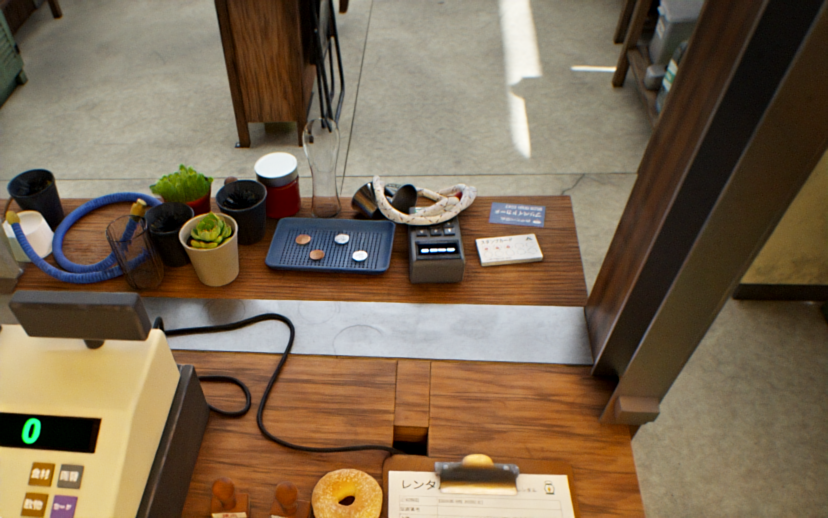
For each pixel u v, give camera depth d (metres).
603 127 2.646
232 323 0.906
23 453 0.602
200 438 0.786
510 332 0.847
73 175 2.879
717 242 0.524
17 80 3.451
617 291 0.729
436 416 0.782
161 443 0.679
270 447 0.783
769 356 1.874
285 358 0.859
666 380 0.672
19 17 3.929
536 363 0.818
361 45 3.313
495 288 0.898
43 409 0.614
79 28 3.842
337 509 0.692
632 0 2.877
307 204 1.062
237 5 2.380
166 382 0.684
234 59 2.536
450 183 2.537
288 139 2.859
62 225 1.075
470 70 3.040
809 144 0.448
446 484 0.715
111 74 3.433
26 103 3.343
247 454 0.780
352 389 0.822
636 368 0.663
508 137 2.679
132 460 0.607
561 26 3.196
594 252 2.214
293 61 2.507
